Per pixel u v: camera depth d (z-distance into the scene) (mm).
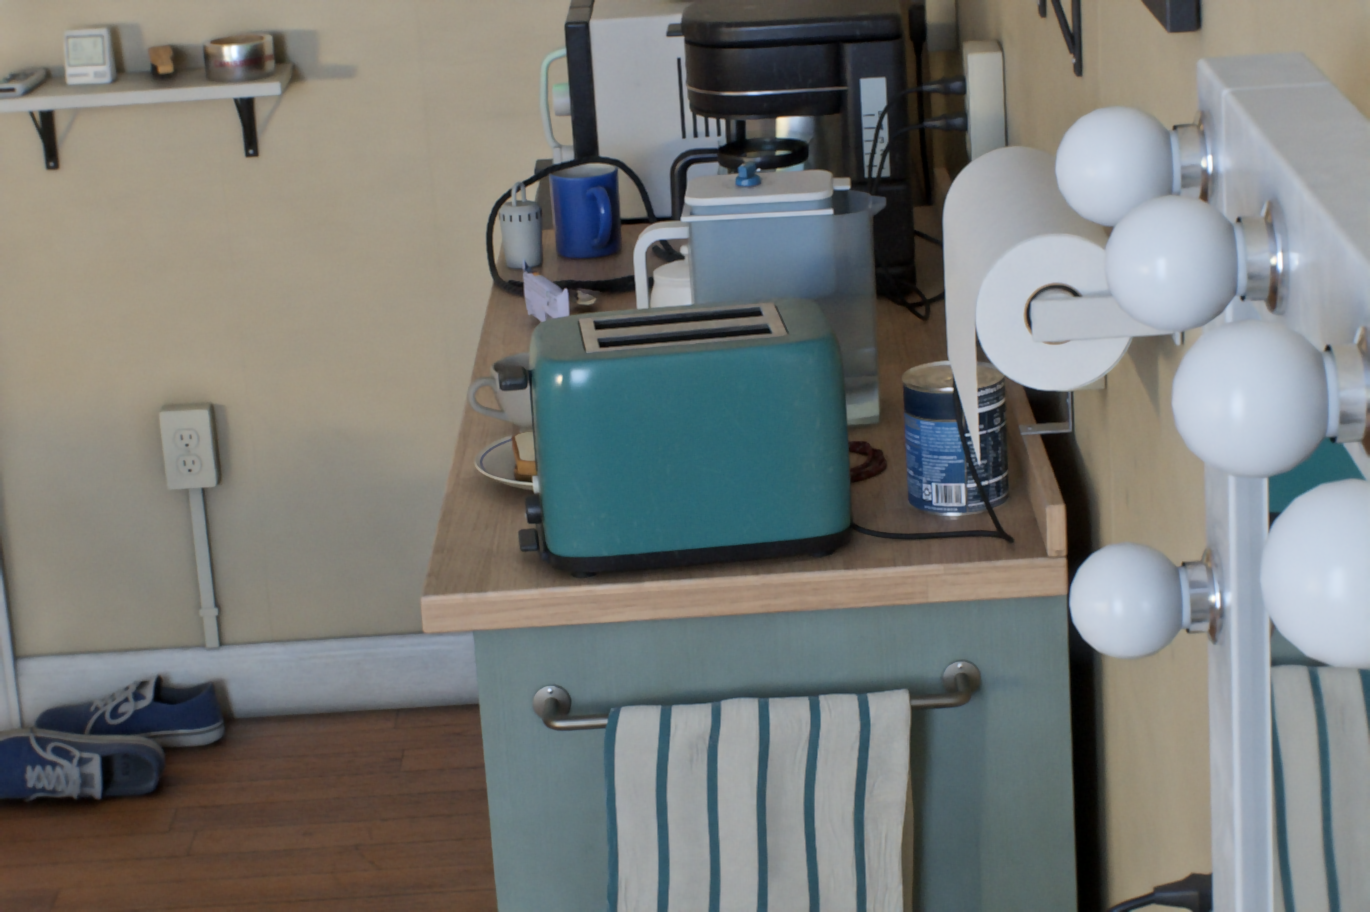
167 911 4271
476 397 3297
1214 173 1343
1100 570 1403
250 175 4690
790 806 2742
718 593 2737
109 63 4568
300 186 4694
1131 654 1408
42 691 4899
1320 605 858
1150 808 2498
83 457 4812
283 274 4732
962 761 2794
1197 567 1409
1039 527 2790
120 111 4663
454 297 4742
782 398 2714
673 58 3971
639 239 3107
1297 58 1369
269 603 4877
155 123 4668
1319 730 1228
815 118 3759
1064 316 2149
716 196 3057
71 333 4757
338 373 4775
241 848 4450
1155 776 2454
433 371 4773
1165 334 2240
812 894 2761
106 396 4785
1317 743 1235
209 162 4684
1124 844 2698
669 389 2703
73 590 4872
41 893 4351
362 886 4307
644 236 3104
